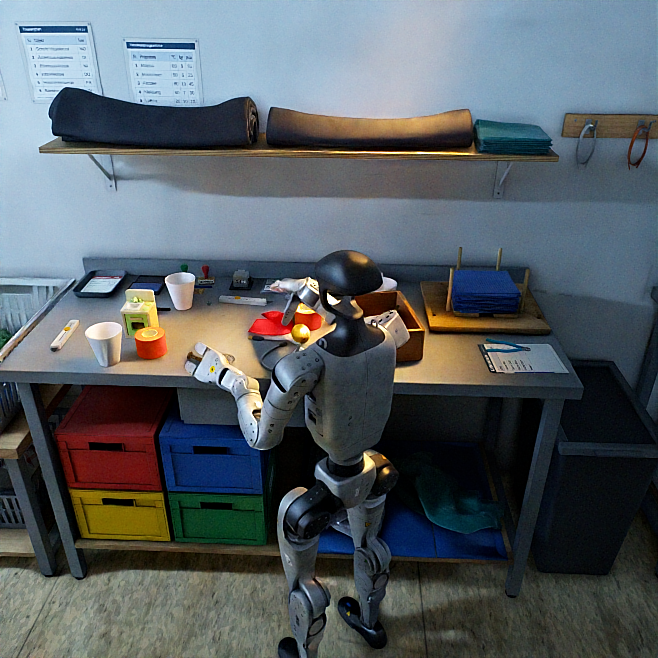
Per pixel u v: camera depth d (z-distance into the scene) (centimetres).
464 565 218.1
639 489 192.0
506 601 205.5
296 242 215.5
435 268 214.9
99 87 193.0
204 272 212.8
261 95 192.3
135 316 178.4
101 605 203.3
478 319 188.2
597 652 190.0
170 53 187.3
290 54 186.2
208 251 218.6
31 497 196.3
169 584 210.5
